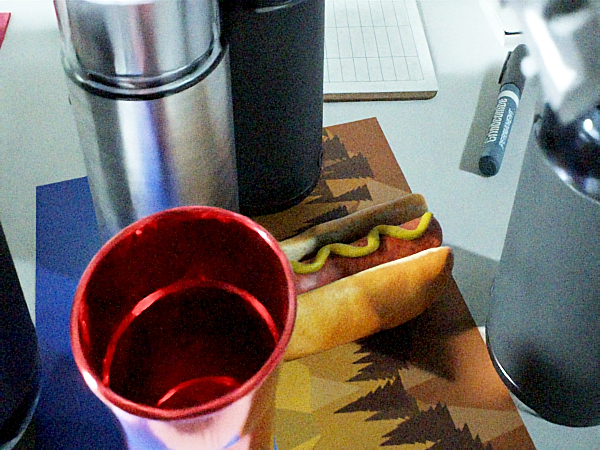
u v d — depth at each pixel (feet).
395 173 1.741
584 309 1.143
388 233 1.380
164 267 1.054
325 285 1.317
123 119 1.189
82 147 1.309
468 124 1.870
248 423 0.903
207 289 1.085
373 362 1.391
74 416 1.309
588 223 1.059
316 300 1.303
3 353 1.126
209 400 1.219
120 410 0.818
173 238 1.035
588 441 1.294
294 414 1.316
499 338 1.341
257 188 1.587
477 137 1.837
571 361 1.214
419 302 1.374
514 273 1.245
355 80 1.967
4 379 1.143
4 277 1.107
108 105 1.178
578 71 0.411
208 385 1.197
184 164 1.267
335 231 1.397
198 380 1.191
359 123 1.863
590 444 1.290
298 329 1.297
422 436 1.291
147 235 1.013
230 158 1.381
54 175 1.726
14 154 1.772
